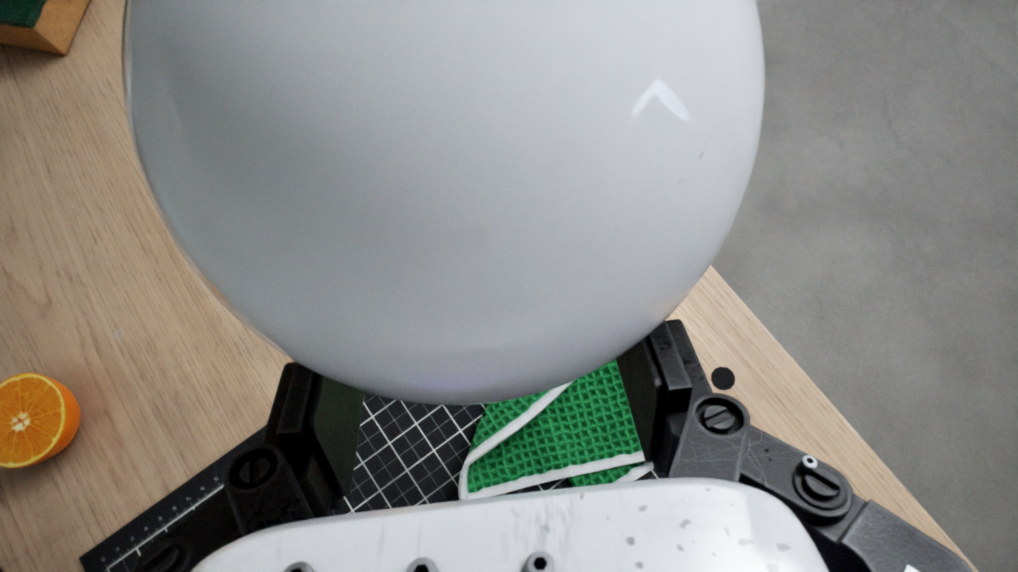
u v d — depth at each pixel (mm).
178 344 490
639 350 137
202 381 481
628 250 85
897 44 1502
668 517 89
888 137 1440
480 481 441
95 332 497
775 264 1377
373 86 69
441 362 92
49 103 558
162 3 77
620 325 97
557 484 442
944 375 1292
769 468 115
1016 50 1479
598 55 72
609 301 90
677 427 124
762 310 1351
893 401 1285
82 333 498
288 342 97
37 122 553
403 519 91
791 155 1443
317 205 75
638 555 84
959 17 1511
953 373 1292
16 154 546
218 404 475
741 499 90
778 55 1514
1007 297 1327
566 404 449
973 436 1257
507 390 104
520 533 88
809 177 1426
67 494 464
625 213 81
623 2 73
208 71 74
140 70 83
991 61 1475
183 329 493
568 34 70
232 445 466
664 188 82
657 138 79
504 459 446
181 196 85
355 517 93
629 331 101
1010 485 1229
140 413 477
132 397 481
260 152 74
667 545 85
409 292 80
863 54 1501
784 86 1491
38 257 518
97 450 472
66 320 501
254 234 80
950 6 1521
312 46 69
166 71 78
